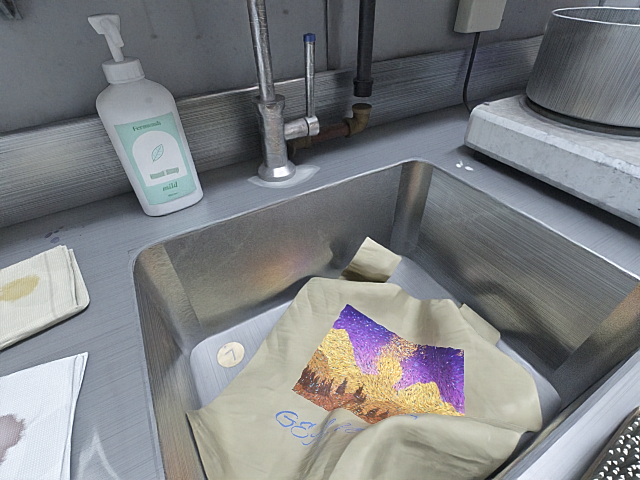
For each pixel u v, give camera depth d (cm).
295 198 39.5
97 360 23.5
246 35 39.7
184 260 36.7
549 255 34.2
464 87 59.0
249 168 45.4
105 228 35.8
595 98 32.1
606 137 33.0
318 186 41.1
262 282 45.3
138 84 29.9
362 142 50.7
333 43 45.7
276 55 42.8
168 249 34.9
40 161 34.9
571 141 33.4
